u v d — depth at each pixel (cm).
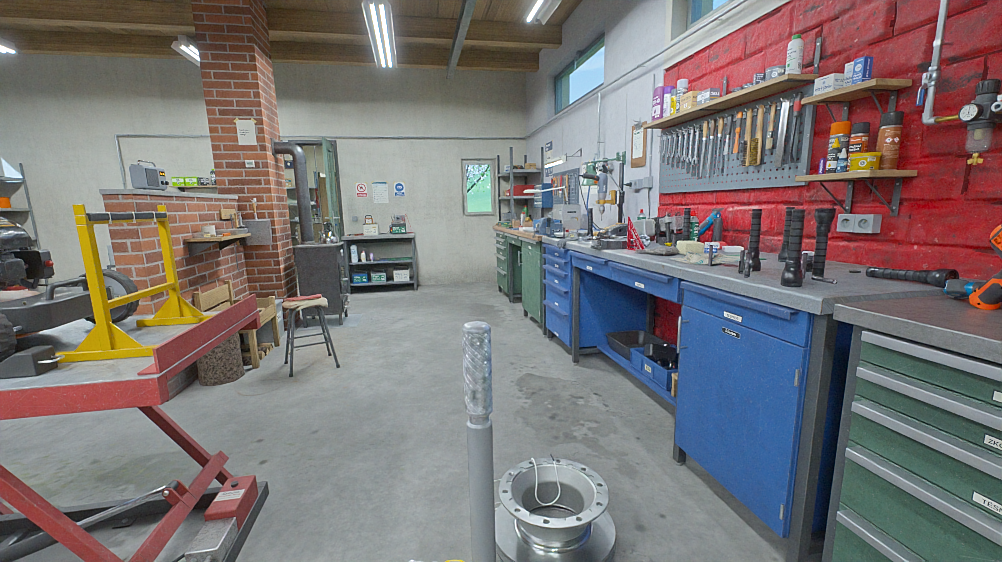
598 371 307.6
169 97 560.0
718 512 165.8
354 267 642.4
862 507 109.6
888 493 103.2
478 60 557.0
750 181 226.1
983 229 137.0
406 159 629.5
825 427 131.7
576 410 250.0
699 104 246.9
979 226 138.1
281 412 255.9
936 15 145.9
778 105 205.9
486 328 93.3
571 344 321.3
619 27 356.6
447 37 462.7
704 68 260.0
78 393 105.6
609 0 370.9
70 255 570.0
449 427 234.2
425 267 662.7
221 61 378.5
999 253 95.0
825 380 123.1
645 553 147.2
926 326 90.4
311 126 597.9
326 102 596.2
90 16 400.9
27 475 199.1
